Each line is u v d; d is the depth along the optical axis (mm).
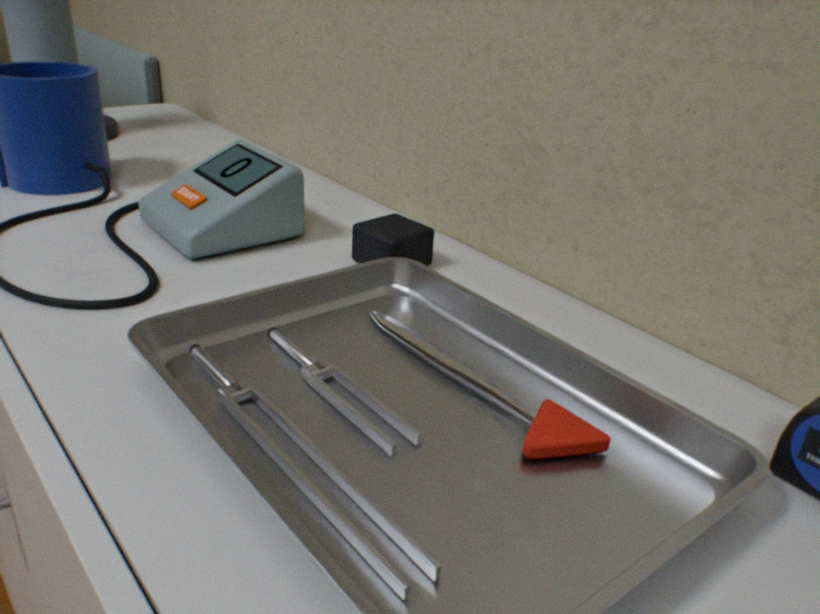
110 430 442
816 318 493
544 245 674
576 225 638
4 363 504
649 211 576
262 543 367
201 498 394
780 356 520
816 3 445
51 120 779
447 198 766
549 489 414
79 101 792
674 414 451
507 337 552
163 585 340
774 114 481
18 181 809
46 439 433
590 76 588
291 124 985
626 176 584
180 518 379
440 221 785
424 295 621
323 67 889
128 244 702
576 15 584
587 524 391
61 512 380
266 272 664
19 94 760
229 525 377
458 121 723
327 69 884
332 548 363
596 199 613
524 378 521
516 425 468
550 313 625
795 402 520
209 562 354
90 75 799
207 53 1136
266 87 1014
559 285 671
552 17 603
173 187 738
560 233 655
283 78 971
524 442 435
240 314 552
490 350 555
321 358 528
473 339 569
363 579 347
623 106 570
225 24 1064
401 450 438
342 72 860
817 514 414
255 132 1074
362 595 306
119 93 1445
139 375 498
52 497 390
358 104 851
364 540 357
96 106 819
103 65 1481
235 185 702
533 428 445
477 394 498
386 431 454
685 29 515
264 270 668
